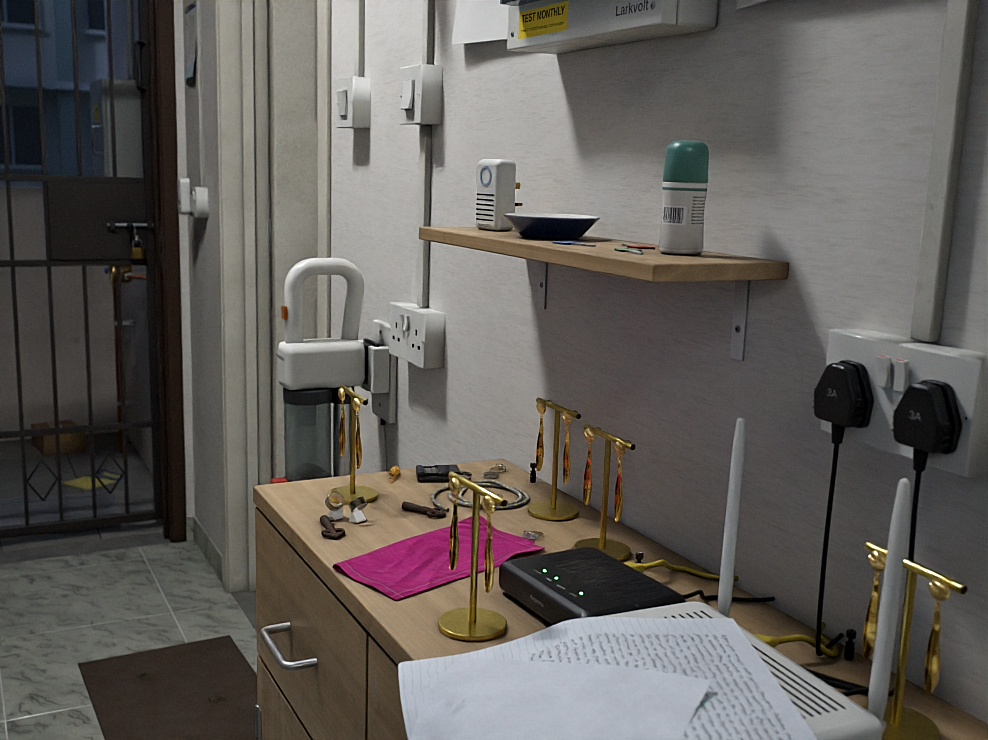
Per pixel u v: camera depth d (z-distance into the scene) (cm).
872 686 73.2
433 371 166.9
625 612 87.3
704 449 107.2
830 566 92.5
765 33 95.7
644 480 117.0
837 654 88.0
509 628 91.8
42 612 290.1
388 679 91.3
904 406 77.3
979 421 74.9
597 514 123.1
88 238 330.1
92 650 268.8
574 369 128.8
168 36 315.4
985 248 76.8
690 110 105.9
